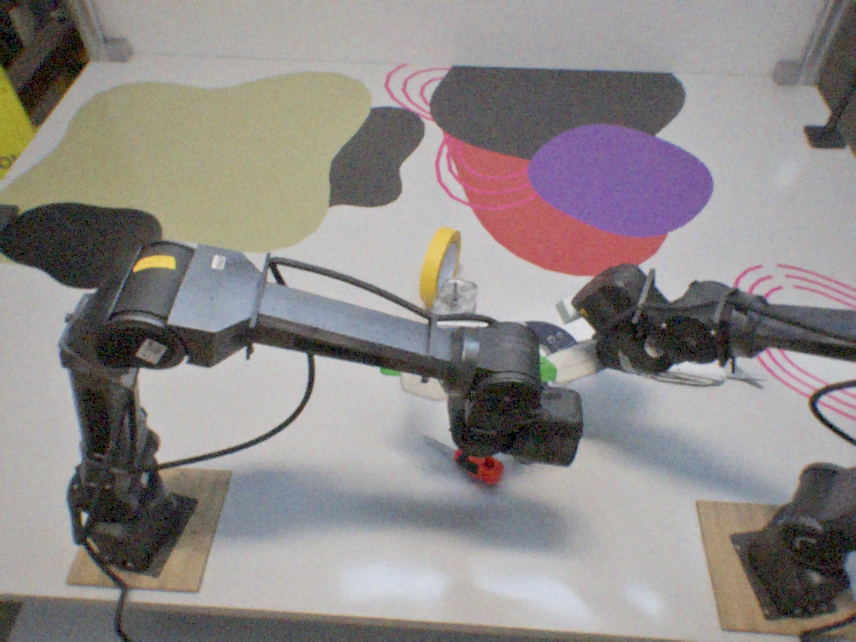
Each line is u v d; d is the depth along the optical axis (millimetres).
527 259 1125
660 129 1362
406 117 1390
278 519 833
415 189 1242
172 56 1544
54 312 1050
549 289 1081
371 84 1470
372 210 1204
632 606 767
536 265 1116
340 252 1135
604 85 1467
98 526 730
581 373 767
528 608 766
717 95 1441
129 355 513
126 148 1321
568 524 829
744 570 783
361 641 1324
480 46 1483
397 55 1511
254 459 886
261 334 520
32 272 1105
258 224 1180
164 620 1350
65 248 1141
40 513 839
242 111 1403
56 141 1335
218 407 938
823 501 677
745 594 768
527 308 1055
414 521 831
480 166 1285
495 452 620
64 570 794
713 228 1173
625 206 1211
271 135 1349
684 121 1380
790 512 687
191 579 778
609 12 1413
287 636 1331
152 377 971
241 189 1241
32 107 2241
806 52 1432
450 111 1404
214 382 965
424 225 1179
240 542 815
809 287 1083
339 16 1456
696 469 877
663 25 1425
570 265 1115
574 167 1283
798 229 1171
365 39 1489
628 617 760
